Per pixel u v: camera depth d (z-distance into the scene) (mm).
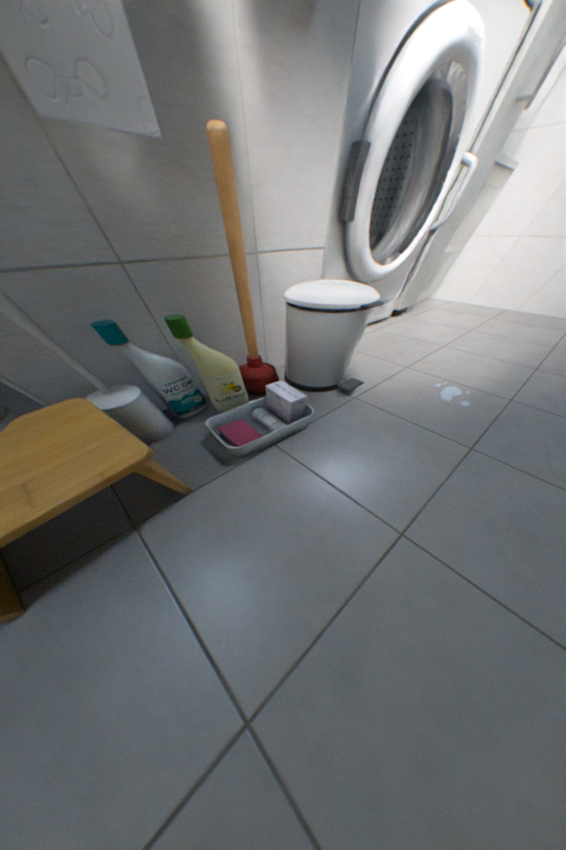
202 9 200
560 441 443
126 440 227
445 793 169
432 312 1101
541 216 880
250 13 216
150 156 242
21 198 213
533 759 180
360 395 565
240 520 326
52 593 262
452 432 463
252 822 161
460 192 574
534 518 327
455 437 452
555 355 735
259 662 220
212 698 203
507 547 298
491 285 1106
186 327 314
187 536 309
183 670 216
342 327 403
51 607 252
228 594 261
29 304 266
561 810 164
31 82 137
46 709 199
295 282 486
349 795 169
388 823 161
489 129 552
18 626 240
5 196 207
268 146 295
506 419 494
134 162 238
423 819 162
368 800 167
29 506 174
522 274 1015
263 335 543
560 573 275
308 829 159
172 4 190
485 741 186
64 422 248
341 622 242
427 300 1277
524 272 1007
